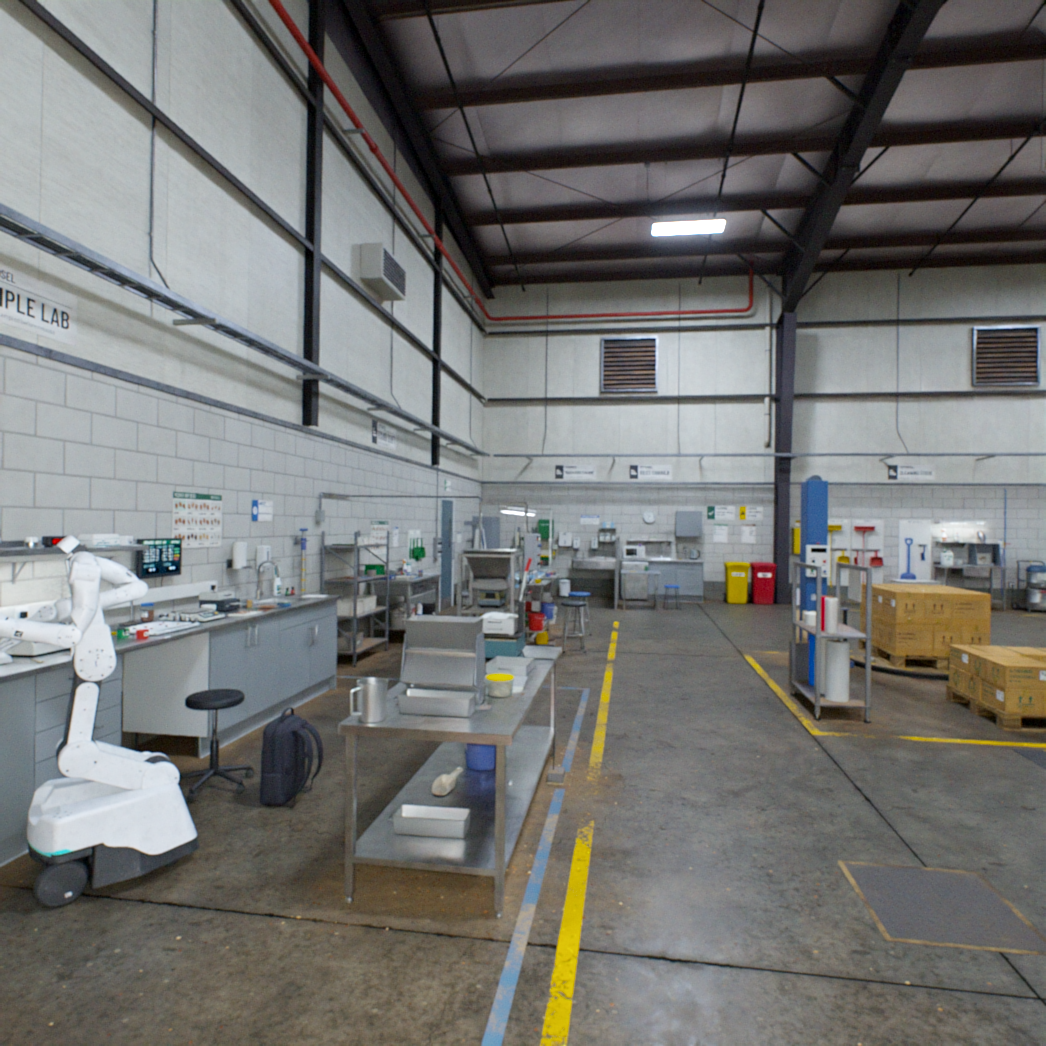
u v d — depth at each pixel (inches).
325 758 179.57
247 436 239.54
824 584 313.76
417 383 428.34
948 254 548.29
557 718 219.81
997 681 217.38
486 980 92.82
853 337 569.24
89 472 169.69
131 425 183.83
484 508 616.90
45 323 156.22
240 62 232.12
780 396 577.10
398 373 393.32
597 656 325.47
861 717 225.47
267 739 147.90
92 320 169.99
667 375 593.72
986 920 108.42
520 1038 82.37
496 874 107.53
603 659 318.32
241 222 234.06
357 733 110.78
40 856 108.95
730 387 584.34
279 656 212.87
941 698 252.33
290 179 267.01
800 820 145.15
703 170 449.99
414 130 393.70
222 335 224.08
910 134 409.71
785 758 184.28
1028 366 547.71
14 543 148.83
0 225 138.27
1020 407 549.11
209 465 218.09
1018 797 159.08
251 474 242.34
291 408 270.19
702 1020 85.77
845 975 94.77
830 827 141.91
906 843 135.04
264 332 249.64
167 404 197.99
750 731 208.41
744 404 582.44
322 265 295.49
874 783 166.86
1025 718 226.60
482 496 617.31
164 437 196.93
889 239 527.67
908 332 562.62
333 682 253.86
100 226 172.12
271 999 88.51
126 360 181.63
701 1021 85.59
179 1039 81.41
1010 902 113.91
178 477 203.21
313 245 278.95
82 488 167.66
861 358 568.14
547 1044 81.42
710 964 96.83
